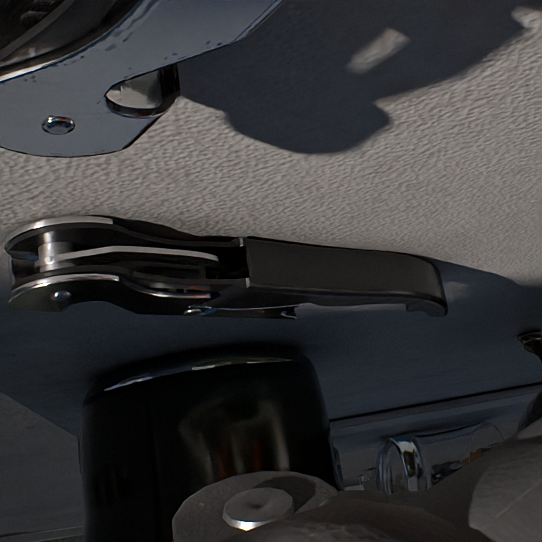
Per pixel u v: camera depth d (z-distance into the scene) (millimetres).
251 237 177
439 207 182
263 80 117
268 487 76
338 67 117
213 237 173
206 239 173
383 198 170
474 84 130
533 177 175
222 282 167
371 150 146
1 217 143
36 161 126
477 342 359
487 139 151
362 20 107
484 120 143
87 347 240
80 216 147
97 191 141
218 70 112
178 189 146
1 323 202
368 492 76
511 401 581
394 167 156
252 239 175
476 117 141
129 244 159
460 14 110
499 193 181
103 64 83
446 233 201
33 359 241
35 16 83
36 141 95
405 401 517
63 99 88
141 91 99
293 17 103
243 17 80
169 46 82
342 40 111
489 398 551
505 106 140
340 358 333
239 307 181
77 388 291
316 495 75
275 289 175
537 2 111
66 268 143
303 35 108
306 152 142
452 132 145
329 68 117
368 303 201
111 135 97
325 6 103
